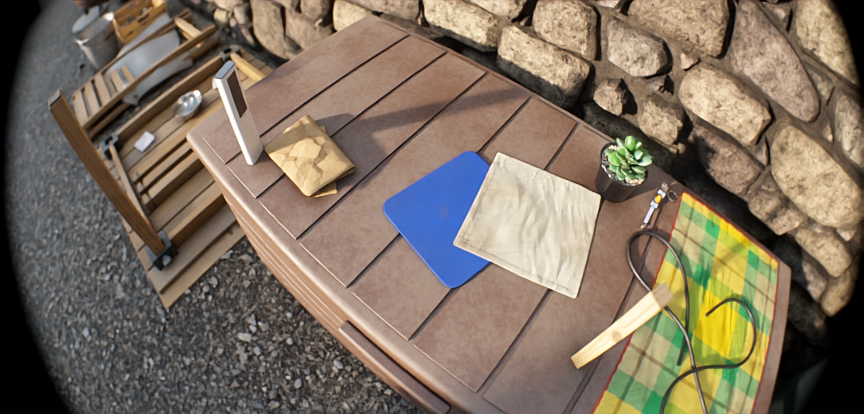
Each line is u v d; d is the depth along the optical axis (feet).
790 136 1.595
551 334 1.507
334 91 2.372
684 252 1.757
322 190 1.893
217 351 2.918
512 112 2.327
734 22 1.665
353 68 2.524
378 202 1.881
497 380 1.385
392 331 1.506
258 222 1.791
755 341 1.383
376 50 2.664
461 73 2.537
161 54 5.792
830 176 1.415
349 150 2.076
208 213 3.627
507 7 2.545
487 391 1.356
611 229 1.842
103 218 3.612
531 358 1.443
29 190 3.673
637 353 1.435
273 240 1.744
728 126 1.910
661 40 2.064
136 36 5.720
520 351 1.462
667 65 2.158
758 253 1.742
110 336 2.749
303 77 2.454
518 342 1.495
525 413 1.298
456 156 2.086
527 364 1.427
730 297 1.577
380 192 1.918
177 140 4.152
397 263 1.689
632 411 1.270
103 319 2.840
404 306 1.567
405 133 2.172
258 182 1.912
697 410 1.229
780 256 2.023
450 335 1.499
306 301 2.653
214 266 3.448
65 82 5.446
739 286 1.614
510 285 1.646
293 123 2.186
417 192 1.917
